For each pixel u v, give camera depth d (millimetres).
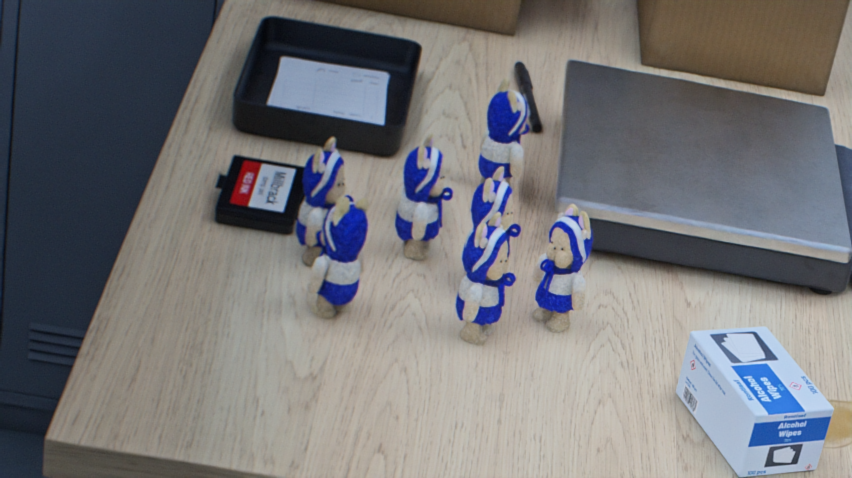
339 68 2130
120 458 1559
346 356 1723
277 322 1740
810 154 2081
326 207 1795
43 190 2798
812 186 2025
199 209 1857
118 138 2763
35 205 2809
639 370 1807
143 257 1774
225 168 1926
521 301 1854
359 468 1605
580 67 2125
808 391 1722
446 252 1893
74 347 2934
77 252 2852
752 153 2054
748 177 2010
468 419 1690
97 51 2693
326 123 1982
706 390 1742
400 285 1830
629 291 1909
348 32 2140
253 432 1611
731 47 2305
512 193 2008
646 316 1881
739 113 2121
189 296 1742
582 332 1835
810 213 1979
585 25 2363
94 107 2736
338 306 1772
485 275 1747
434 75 2176
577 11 2389
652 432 1735
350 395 1680
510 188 1811
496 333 1803
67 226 2830
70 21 2667
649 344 1844
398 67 2160
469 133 2088
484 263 1739
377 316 1782
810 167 2058
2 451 2972
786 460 1721
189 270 1774
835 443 1784
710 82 2313
